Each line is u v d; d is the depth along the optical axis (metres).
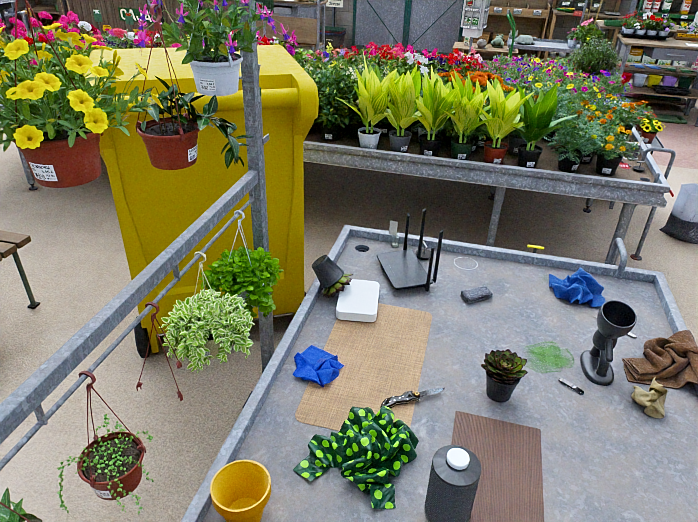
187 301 1.625
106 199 3.998
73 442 2.178
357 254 2.092
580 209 4.114
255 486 1.183
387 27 8.474
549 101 2.942
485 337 1.698
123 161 2.065
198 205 2.251
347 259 2.059
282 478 1.251
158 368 2.543
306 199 4.107
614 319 1.535
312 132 3.531
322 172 4.548
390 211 3.984
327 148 3.271
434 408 1.445
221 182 2.228
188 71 2.049
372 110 3.171
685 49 5.573
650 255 3.569
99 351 2.628
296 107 2.071
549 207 4.126
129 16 5.057
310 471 1.264
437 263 1.878
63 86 0.887
